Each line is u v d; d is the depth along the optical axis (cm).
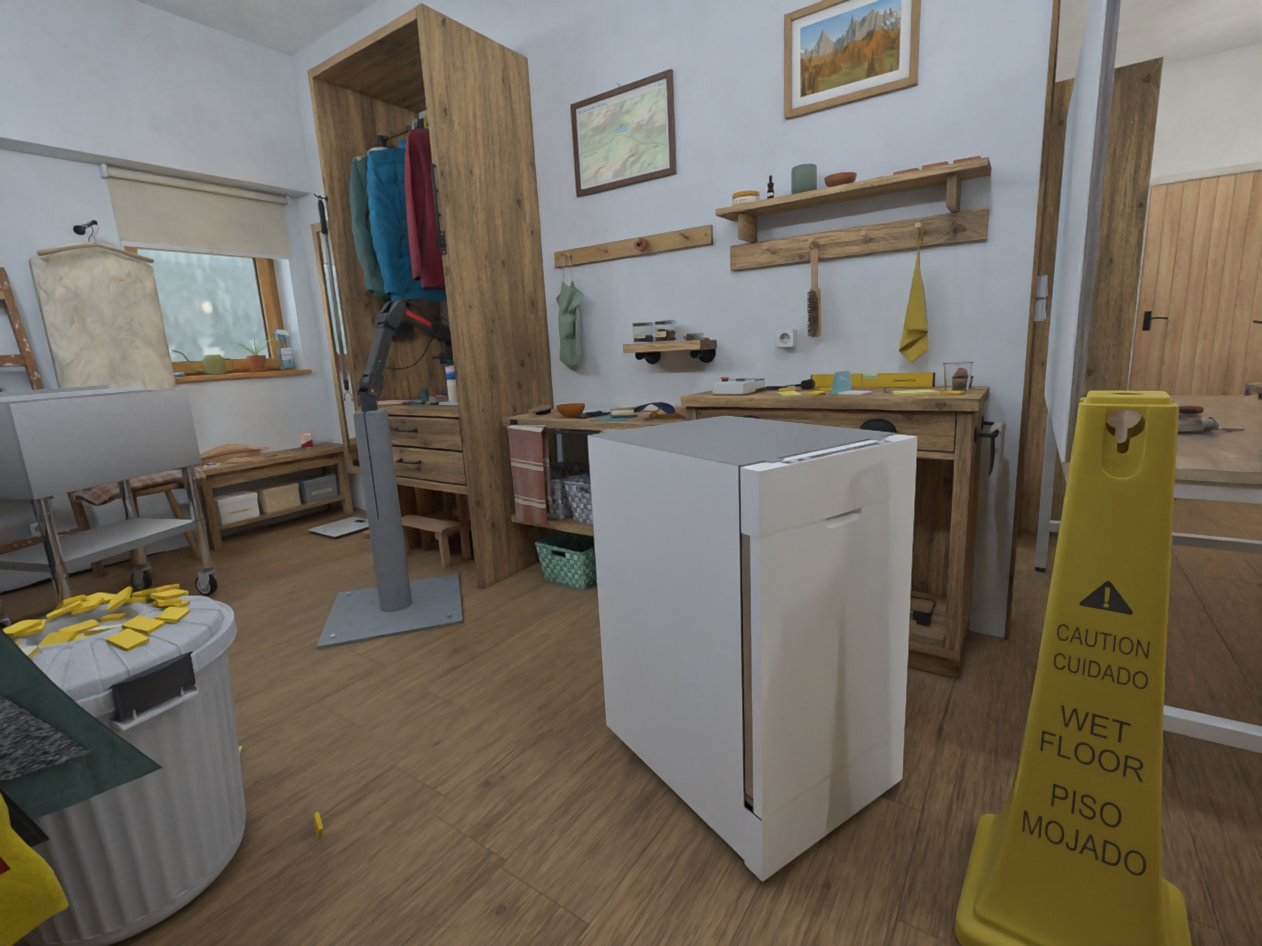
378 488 229.4
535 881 115.7
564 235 268.3
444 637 217.6
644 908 109.0
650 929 105.0
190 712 110.3
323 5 309.4
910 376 194.0
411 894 114.3
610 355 266.2
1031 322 175.9
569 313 265.2
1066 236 166.4
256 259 382.4
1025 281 175.8
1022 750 94.9
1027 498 292.6
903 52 181.7
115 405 226.1
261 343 381.3
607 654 151.3
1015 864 95.9
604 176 249.8
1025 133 169.5
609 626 148.0
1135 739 84.9
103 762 82.7
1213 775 133.4
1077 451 85.0
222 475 335.5
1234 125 422.6
